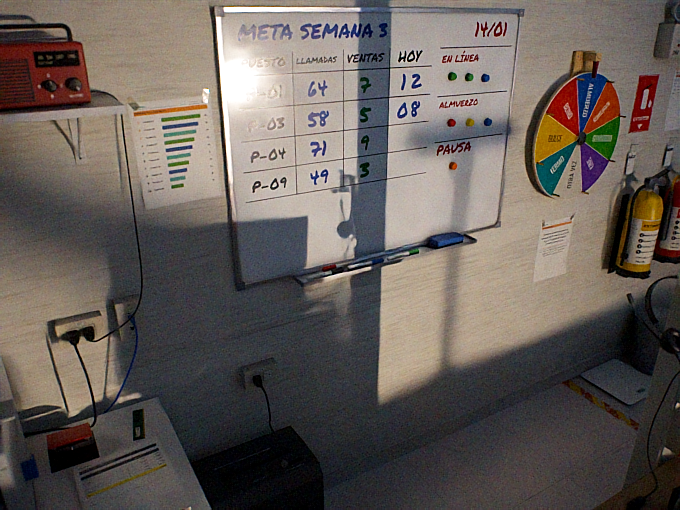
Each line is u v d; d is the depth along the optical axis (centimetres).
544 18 202.0
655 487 130.6
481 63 192.5
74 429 147.1
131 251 153.5
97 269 150.4
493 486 227.8
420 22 174.6
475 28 186.2
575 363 294.2
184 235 159.9
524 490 225.8
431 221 205.4
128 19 134.0
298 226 176.9
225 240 167.0
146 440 149.8
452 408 252.2
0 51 110.5
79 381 158.3
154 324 164.3
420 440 246.6
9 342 144.9
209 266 167.1
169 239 158.0
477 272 229.7
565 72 216.9
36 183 135.8
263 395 194.1
